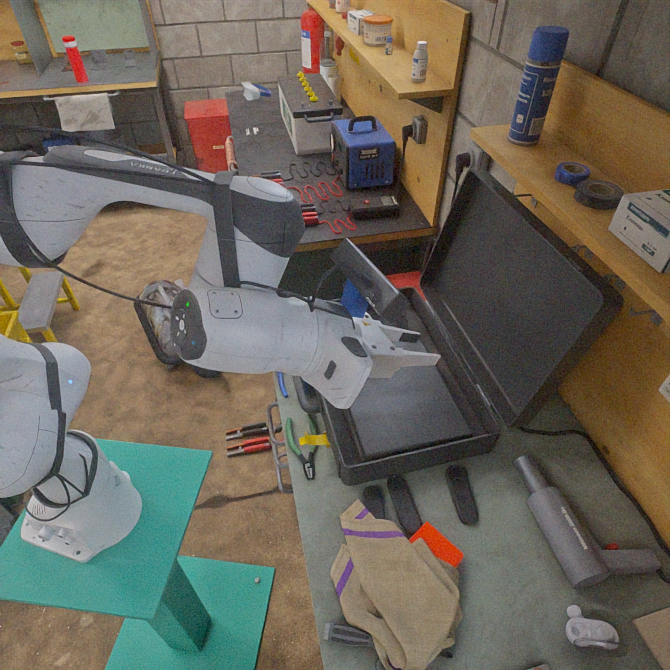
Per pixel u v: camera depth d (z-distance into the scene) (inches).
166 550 36.04
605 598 32.62
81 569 35.09
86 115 111.83
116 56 125.68
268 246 19.49
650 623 31.21
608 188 32.51
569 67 37.37
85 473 30.95
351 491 38.33
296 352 19.55
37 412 27.10
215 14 127.41
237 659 57.96
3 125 15.77
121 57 124.99
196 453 42.02
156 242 123.97
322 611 32.14
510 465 39.92
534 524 36.32
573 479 38.97
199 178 18.15
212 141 130.77
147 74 114.44
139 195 18.61
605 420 39.57
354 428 40.65
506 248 41.71
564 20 38.51
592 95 35.48
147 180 18.36
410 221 70.62
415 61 56.62
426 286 52.14
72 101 109.19
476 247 45.62
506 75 47.49
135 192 18.53
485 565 34.20
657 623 31.21
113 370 92.28
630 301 34.96
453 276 49.08
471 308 46.21
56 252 19.64
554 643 30.74
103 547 35.97
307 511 37.15
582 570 31.72
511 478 39.07
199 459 41.59
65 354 30.14
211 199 18.83
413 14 64.36
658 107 30.89
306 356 19.76
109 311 104.65
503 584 33.29
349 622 30.92
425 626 30.47
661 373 33.23
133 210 135.71
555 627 31.39
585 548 32.45
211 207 19.02
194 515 71.45
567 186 34.10
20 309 90.16
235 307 18.01
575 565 32.09
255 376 90.99
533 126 37.93
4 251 18.66
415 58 56.45
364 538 35.00
